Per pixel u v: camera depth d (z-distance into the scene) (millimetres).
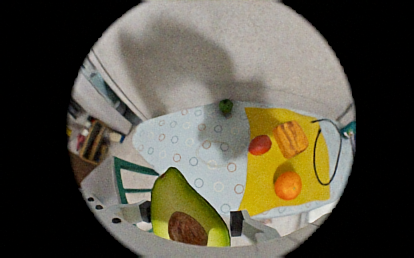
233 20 144
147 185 972
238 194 200
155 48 225
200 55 248
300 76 218
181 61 272
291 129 240
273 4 77
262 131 272
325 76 167
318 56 132
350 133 156
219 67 278
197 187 217
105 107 883
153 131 308
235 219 52
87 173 830
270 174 212
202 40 205
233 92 361
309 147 225
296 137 226
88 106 682
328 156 193
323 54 116
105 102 868
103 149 1178
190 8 122
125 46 196
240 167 232
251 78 289
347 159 156
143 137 301
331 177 157
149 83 368
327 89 198
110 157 237
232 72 286
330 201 118
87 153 905
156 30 170
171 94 422
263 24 133
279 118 287
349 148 171
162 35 188
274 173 211
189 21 156
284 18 98
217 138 276
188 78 334
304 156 216
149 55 247
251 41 184
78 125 718
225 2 104
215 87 356
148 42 202
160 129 309
